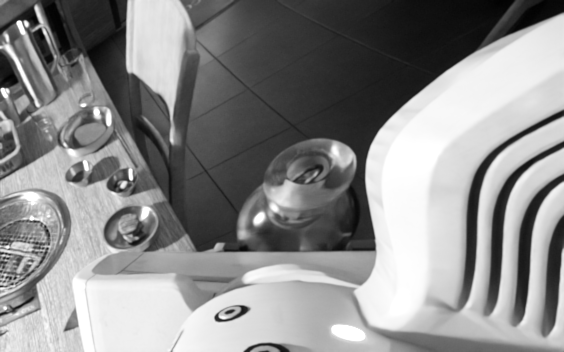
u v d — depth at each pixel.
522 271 0.056
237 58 1.924
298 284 0.084
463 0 1.534
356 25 1.694
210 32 2.146
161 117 1.933
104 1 2.489
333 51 1.670
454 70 0.059
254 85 1.765
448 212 0.054
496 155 0.051
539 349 0.057
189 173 1.632
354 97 1.493
